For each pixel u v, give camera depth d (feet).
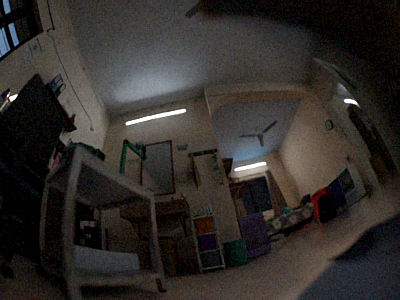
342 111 9.459
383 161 5.226
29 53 1.390
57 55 3.179
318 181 10.595
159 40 6.269
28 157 1.038
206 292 1.781
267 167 16.878
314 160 10.995
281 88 9.195
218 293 1.646
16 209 1.195
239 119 12.280
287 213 11.929
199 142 7.824
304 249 2.748
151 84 8.372
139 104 9.306
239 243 4.360
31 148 1.086
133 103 9.110
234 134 13.703
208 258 4.108
